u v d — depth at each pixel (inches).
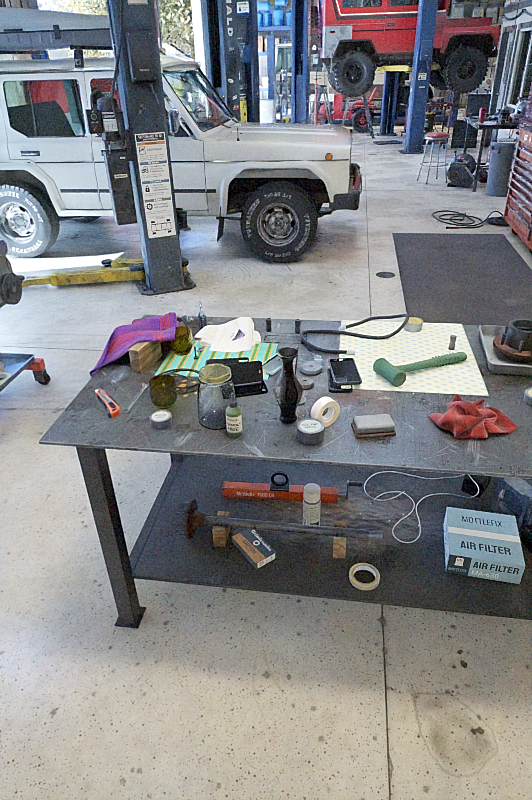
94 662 74.74
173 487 92.64
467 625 77.89
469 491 88.79
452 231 249.28
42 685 72.20
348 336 80.71
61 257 232.95
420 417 62.31
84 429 62.23
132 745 65.53
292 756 63.98
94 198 213.74
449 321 165.54
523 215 218.86
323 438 59.42
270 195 204.31
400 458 56.09
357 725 66.72
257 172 208.47
